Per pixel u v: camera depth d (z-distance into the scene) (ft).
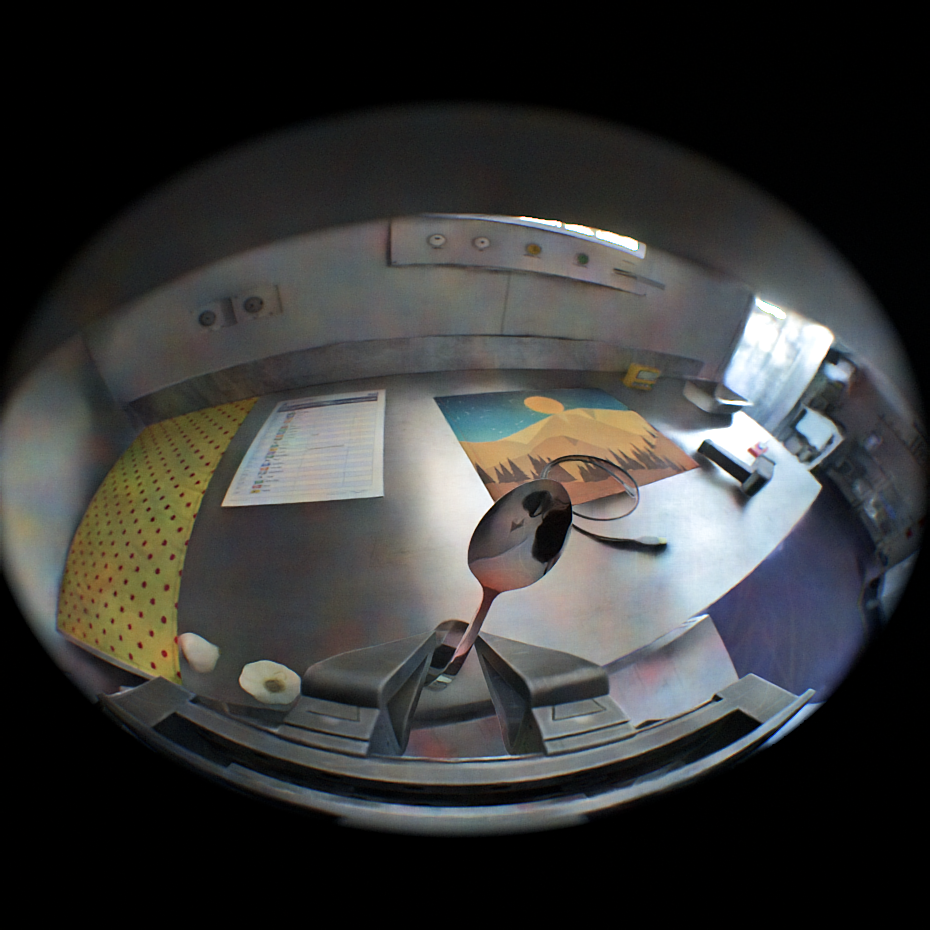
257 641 0.505
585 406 1.545
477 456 1.147
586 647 0.556
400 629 0.609
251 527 0.820
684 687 0.594
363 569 0.749
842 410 4.214
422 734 0.552
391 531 0.862
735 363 11.485
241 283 0.952
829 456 5.520
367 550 0.801
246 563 0.707
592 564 0.776
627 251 0.983
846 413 4.003
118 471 0.953
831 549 2.790
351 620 0.615
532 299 1.541
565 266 1.110
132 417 1.315
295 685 0.389
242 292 0.928
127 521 0.712
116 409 1.128
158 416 1.367
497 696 0.197
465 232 0.875
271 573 0.696
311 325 1.387
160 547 0.667
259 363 1.404
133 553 0.603
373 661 0.183
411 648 0.242
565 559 0.795
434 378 1.754
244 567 0.694
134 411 1.216
